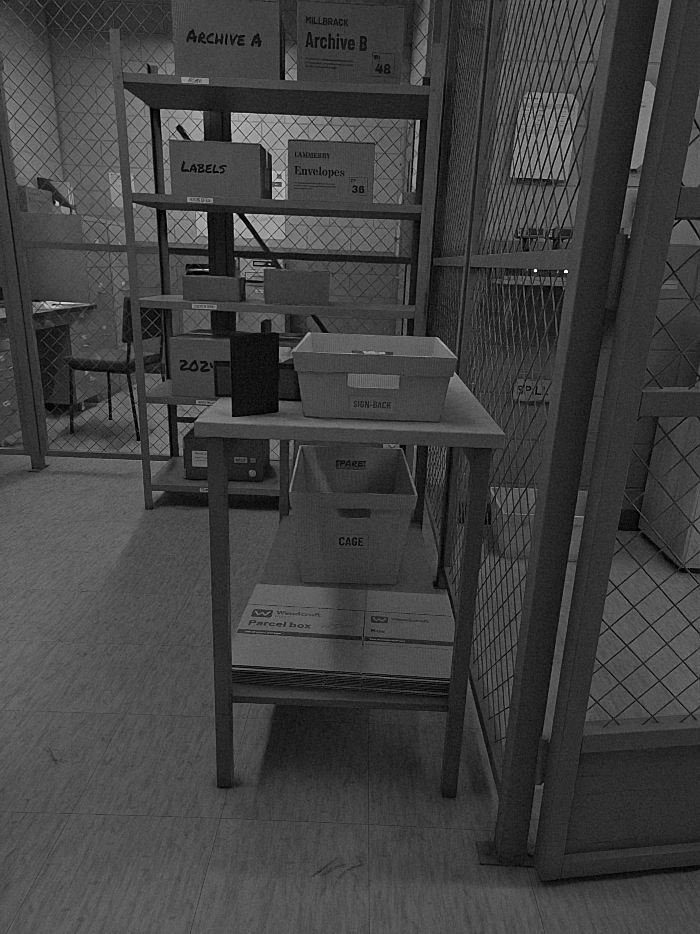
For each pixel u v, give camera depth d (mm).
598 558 1022
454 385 1618
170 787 1425
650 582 2448
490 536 2804
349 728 1620
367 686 1408
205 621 2067
